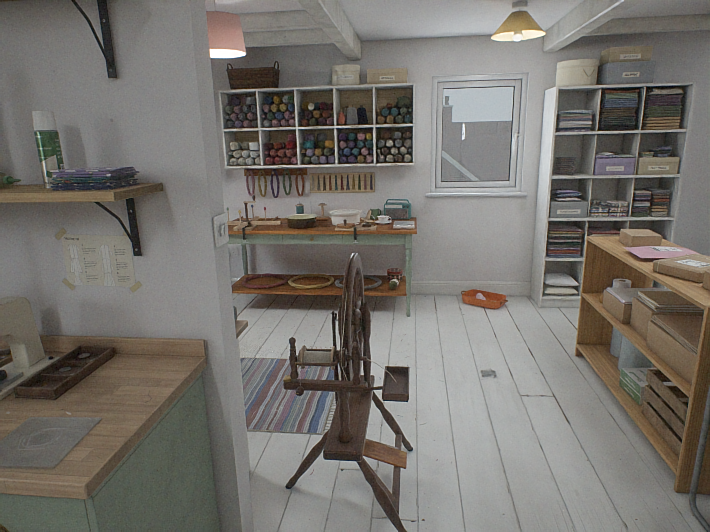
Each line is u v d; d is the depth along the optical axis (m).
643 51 3.631
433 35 3.961
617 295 2.699
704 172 4.064
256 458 2.302
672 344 2.111
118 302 1.420
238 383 1.538
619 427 2.473
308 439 2.438
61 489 0.900
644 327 2.419
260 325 3.942
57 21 1.233
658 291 2.511
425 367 3.160
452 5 3.053
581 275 4.094
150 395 1.198
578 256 4.052
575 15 3.172
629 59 3.658
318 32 3.602
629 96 3.701
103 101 1.272
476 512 1.939
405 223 3.960
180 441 1.291
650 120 3.739
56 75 1.269
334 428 1.843
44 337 1.452
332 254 4.639
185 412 1.319
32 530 0.978
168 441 1.227
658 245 2.704
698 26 3.473
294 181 4.502
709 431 1.929
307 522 1.911
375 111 4.041
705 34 3.809
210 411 1.478
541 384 2.910
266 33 3.648
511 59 4.021
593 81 3.723
